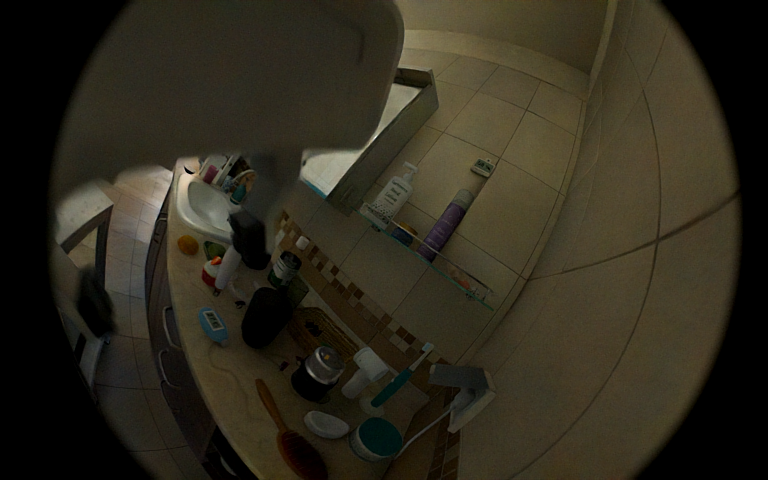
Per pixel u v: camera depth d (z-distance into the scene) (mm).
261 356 336
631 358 55
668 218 65
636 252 110
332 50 53
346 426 271
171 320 279
